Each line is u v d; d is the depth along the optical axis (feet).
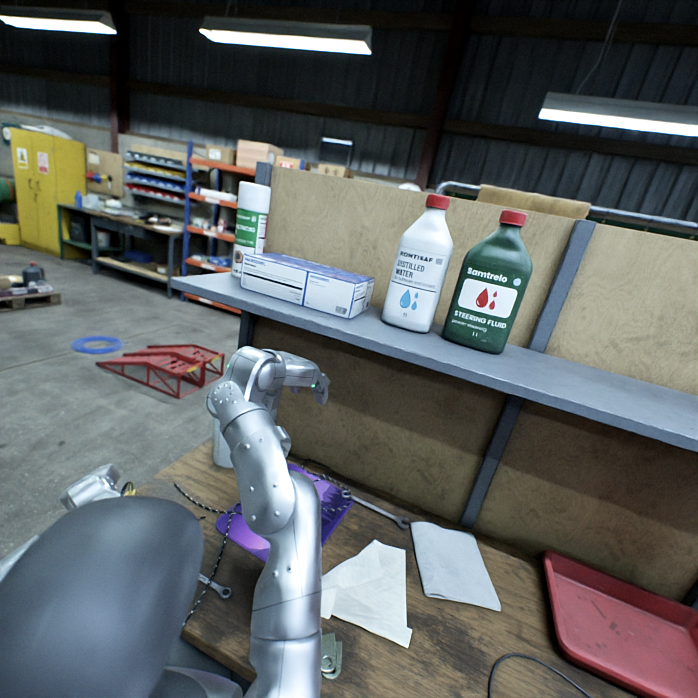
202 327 13.786
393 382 2.824
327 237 2.711
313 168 14.738
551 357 2.263
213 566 2.139
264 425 1.362
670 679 2.036
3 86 20.191
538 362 2.098
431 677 1.826
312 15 13.659
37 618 0.599
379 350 1.886
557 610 2.149
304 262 2.459
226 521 2.438
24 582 0.642
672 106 7.908
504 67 12.260
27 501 5.551
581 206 5.715
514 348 2.290
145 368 10.041
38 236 19.012
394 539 2.584
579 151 12.137
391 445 2.972
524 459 2.623
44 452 6.522
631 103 8.120
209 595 1.983
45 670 0.569
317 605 1.125
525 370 1.905
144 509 0.836
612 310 2.205
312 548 1.167
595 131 11.924
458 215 2.366
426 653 1.925
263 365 1.493
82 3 16.885
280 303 2.192
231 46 15.256
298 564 1.124
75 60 18.114
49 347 10.080
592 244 2.156
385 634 1.950
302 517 1.187
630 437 2.348
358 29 9.052
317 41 9.716
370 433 3.012
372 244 2.608
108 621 0.626
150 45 16.583
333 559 2.339
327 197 2.634
